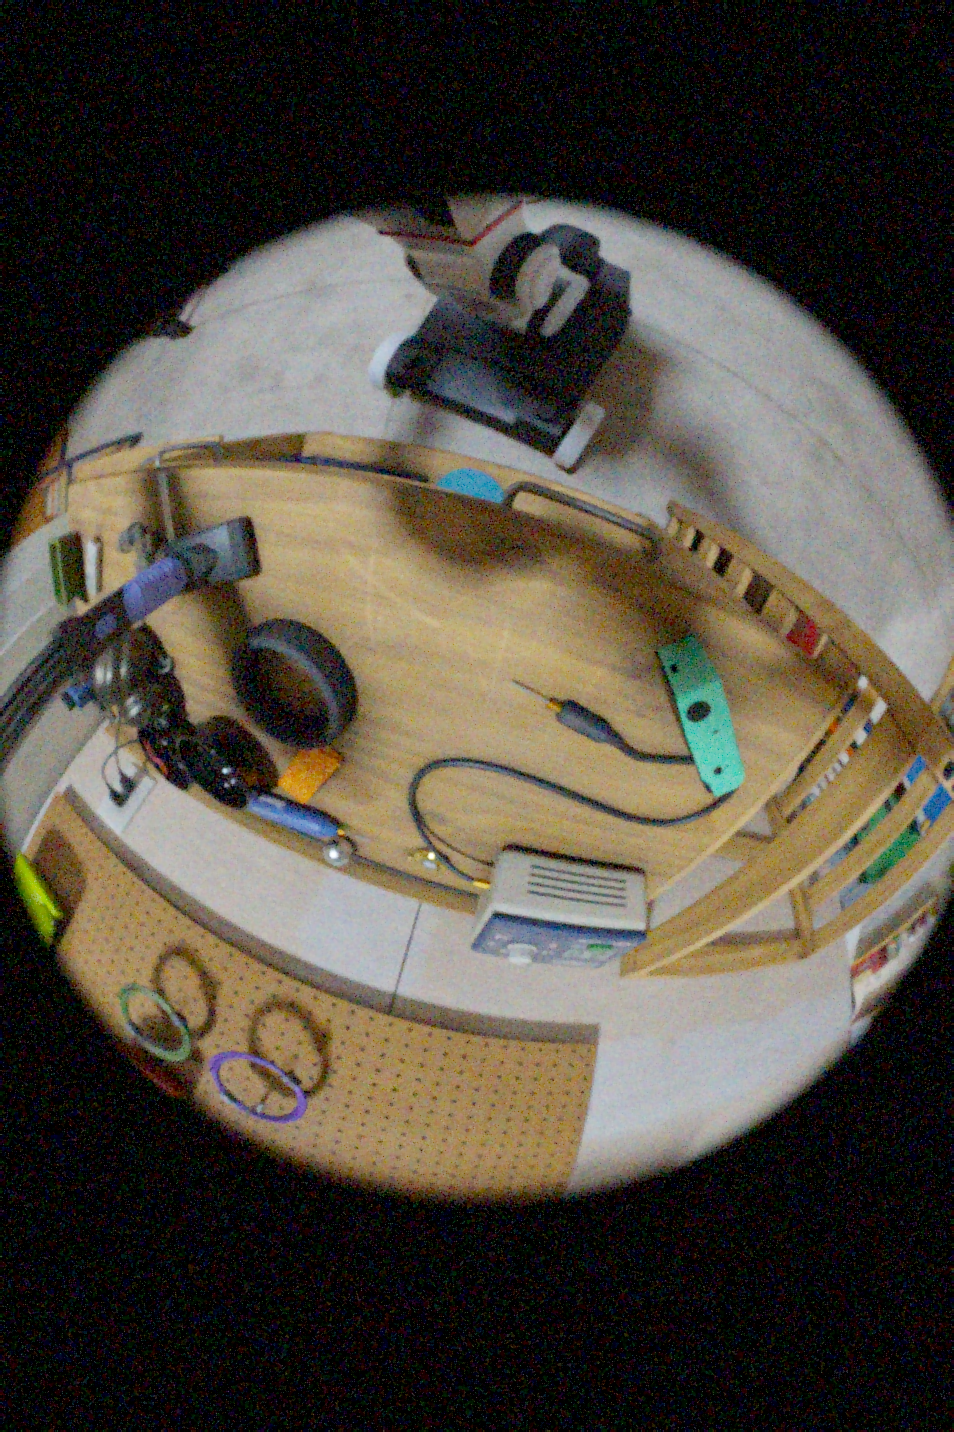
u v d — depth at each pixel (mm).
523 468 955
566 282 394
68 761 393
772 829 833
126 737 511
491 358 647
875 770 200
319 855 520
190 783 407
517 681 302
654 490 918
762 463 763
